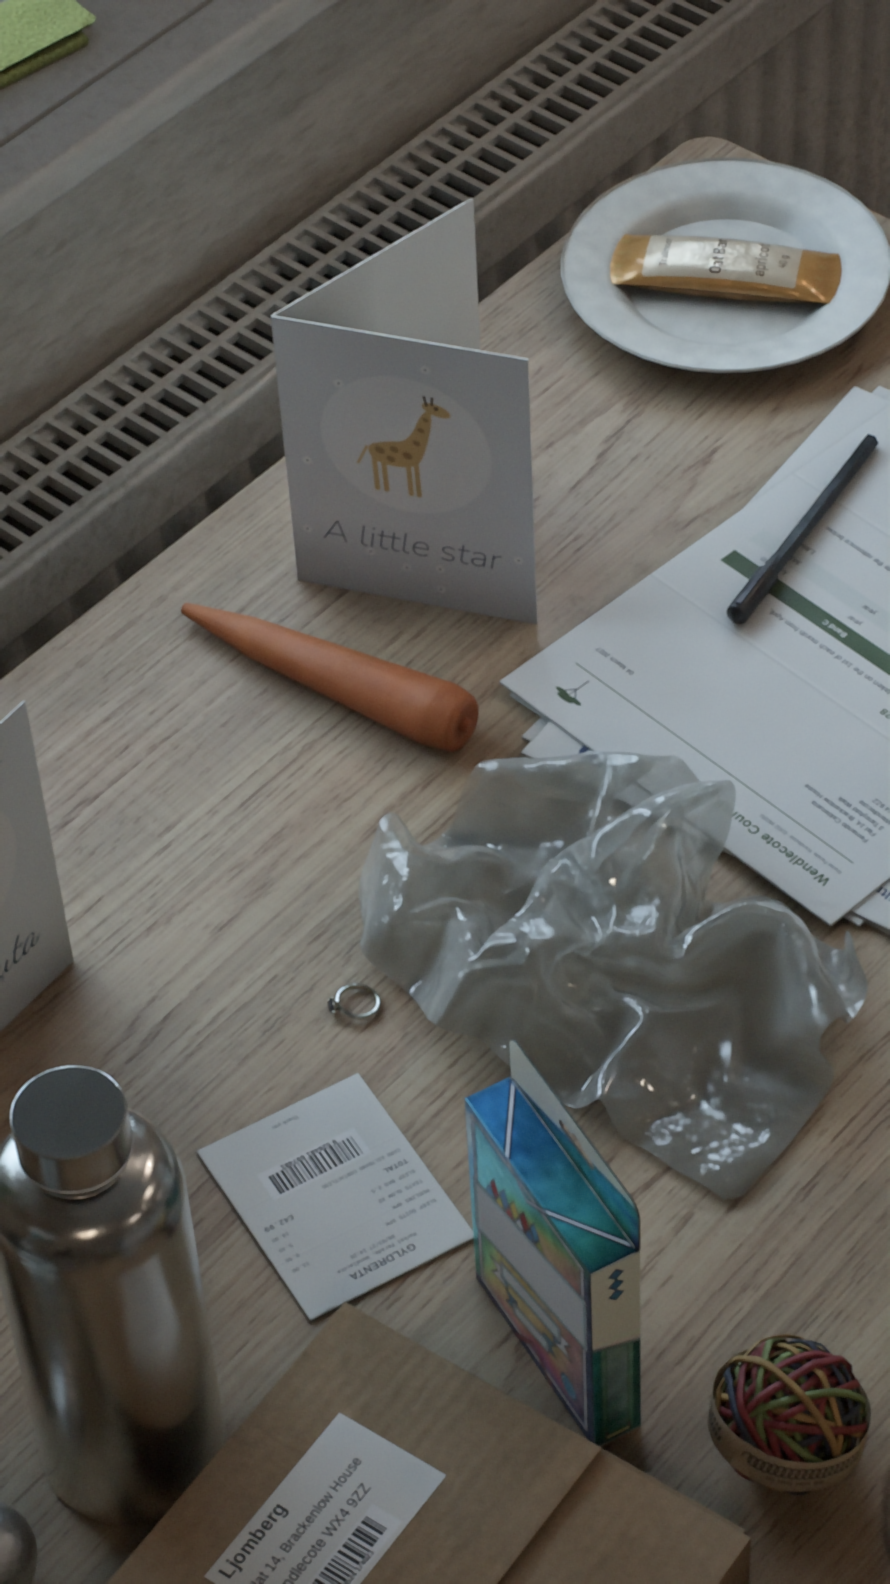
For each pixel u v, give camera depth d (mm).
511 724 1687
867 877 1606
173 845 1646
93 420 1862
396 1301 1475
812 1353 1386
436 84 2053
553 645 1710
